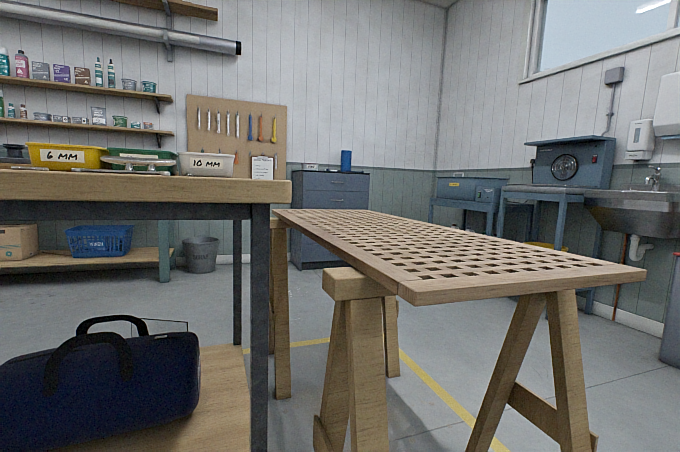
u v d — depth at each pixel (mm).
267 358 616
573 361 727
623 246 2141
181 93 2964
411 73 3727
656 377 1546
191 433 845
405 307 2305
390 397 1326
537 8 2761
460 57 3576
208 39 2836
